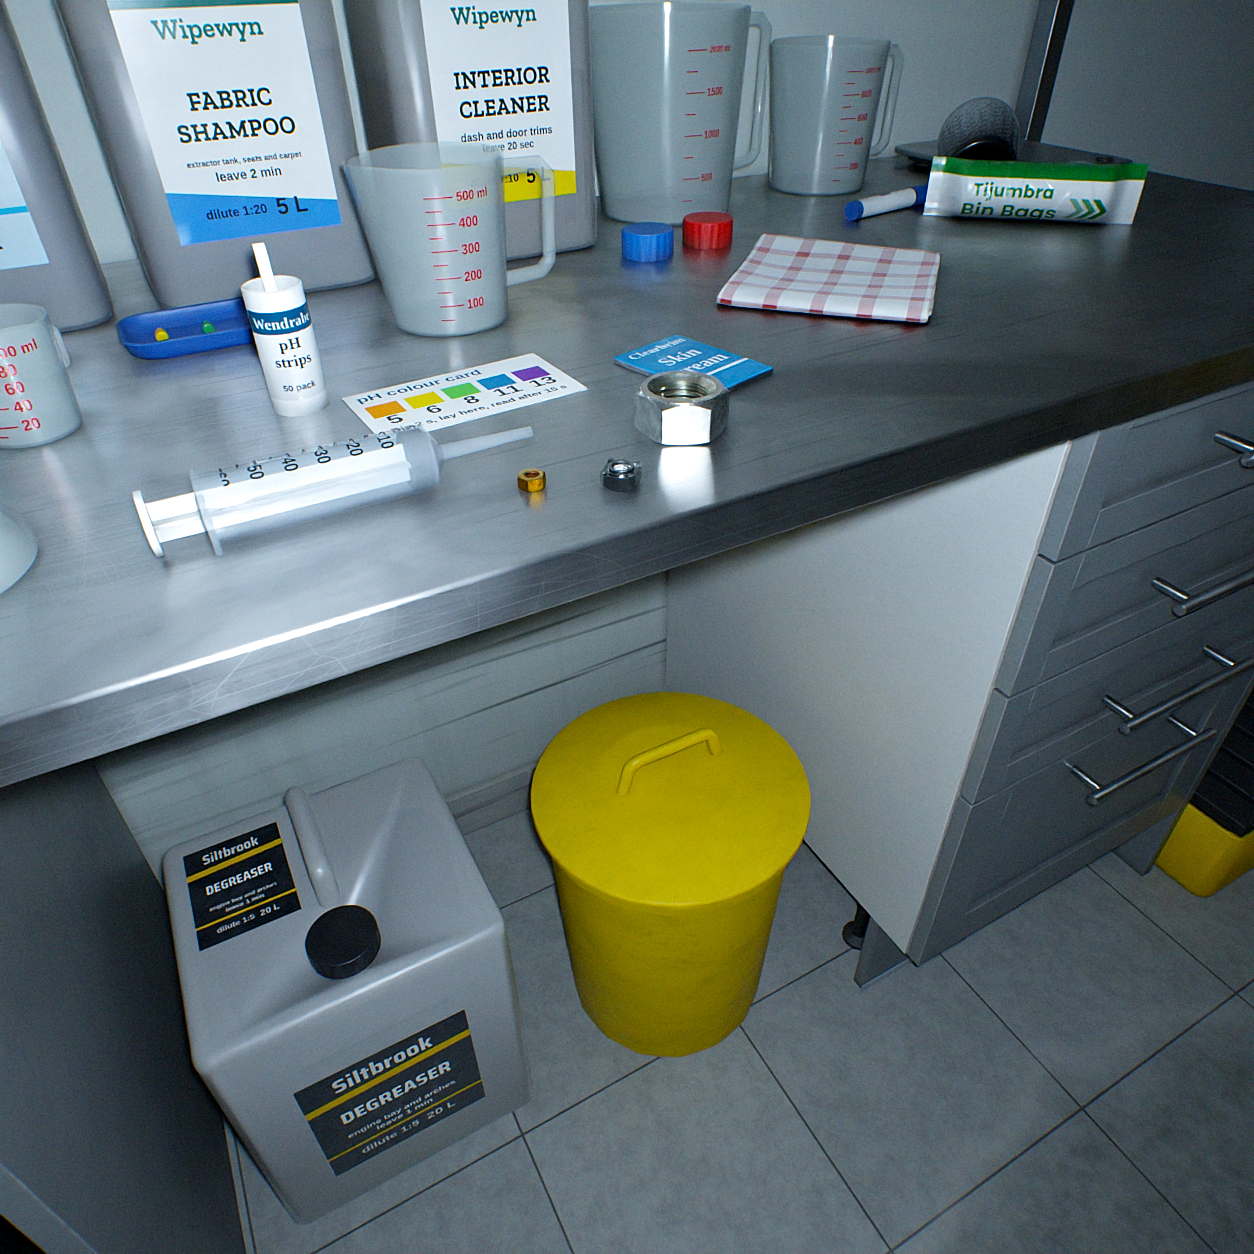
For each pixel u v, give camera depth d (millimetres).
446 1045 907
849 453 466
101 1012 742
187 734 1065
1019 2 1084
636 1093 1076
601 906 924
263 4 582
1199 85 1311
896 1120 1048
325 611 360
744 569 1112
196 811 1131
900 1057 1107
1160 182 970
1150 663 915
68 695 322
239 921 857
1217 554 851
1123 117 1271
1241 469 763
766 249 738
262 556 394
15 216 578
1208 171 1425
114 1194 632
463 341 606
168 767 1076
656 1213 974
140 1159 713
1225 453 749
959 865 935
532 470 441
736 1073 1094
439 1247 951
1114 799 1090
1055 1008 1155
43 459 472
